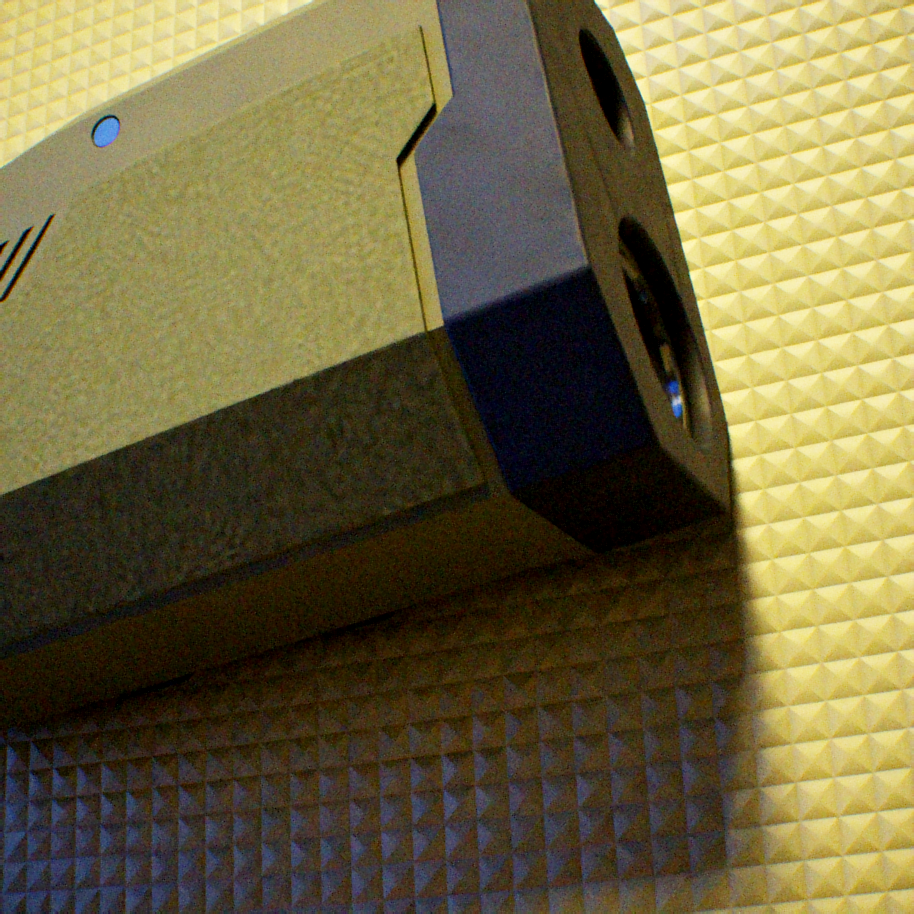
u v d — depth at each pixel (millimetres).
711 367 195
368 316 165
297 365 167
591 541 179
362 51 177
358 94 175
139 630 185
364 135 173
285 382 167
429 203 165
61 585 182
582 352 157
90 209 189
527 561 184
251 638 194
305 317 169
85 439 178
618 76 201
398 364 163
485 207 162
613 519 174
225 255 177
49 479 179
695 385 190
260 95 183
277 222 175
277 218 175
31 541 181
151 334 178
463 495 165
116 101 197
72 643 186
